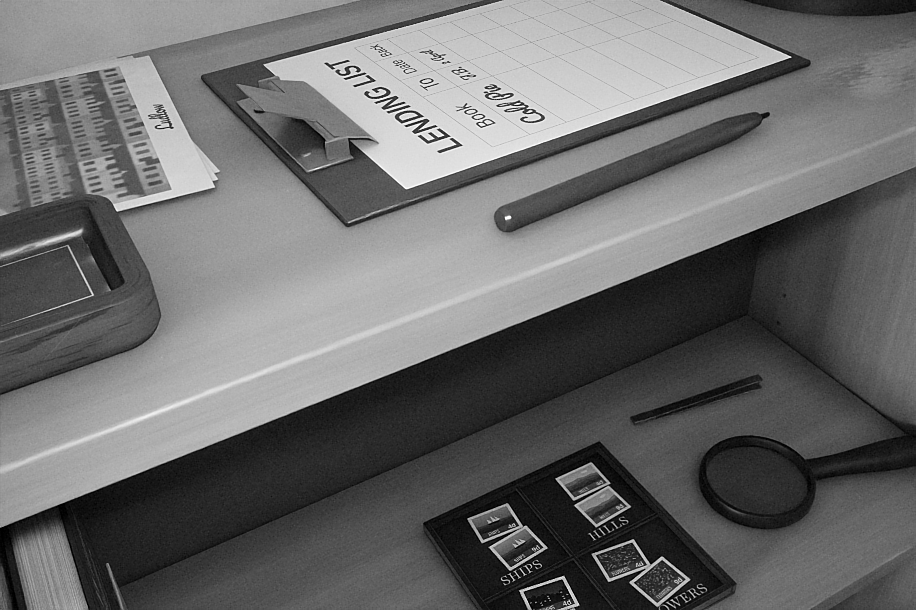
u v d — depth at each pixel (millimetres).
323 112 422
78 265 337
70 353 300
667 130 417
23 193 393
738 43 479
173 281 344
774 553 690
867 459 736
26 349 292
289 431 697
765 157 395
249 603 676
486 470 764
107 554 672
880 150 405
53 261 339
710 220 373
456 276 339
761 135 410
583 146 409
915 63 458
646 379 840
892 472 744
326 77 469
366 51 492
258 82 446
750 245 855
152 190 390
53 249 346
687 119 424
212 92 468
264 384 306
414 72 469
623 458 768
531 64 470
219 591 685
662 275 816
